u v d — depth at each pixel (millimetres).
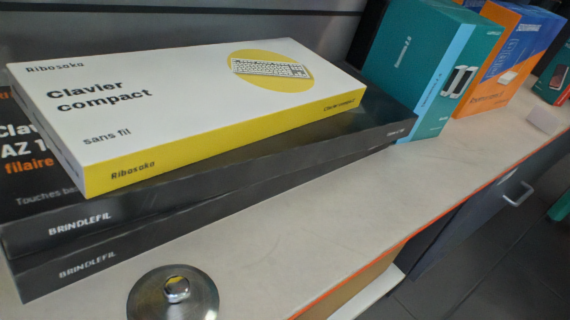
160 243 319
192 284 293
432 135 613
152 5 457
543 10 723
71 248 260
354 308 711
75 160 240
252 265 331
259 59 430
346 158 474
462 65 518
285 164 372
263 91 373
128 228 285
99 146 251
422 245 758
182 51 393
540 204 1383
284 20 610
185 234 336
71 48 429
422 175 522
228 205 354
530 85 1030
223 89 355
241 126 324
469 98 675
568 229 1303
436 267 986
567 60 911
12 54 396
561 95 921
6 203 234
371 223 416
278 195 410
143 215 292
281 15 599
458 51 489
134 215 286
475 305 921
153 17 468
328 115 429
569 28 1040
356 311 707
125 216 281
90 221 263
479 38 495
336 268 354
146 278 288
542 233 1241
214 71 378
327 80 436
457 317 878
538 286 1036
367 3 714
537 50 729
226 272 319
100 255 277
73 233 260
